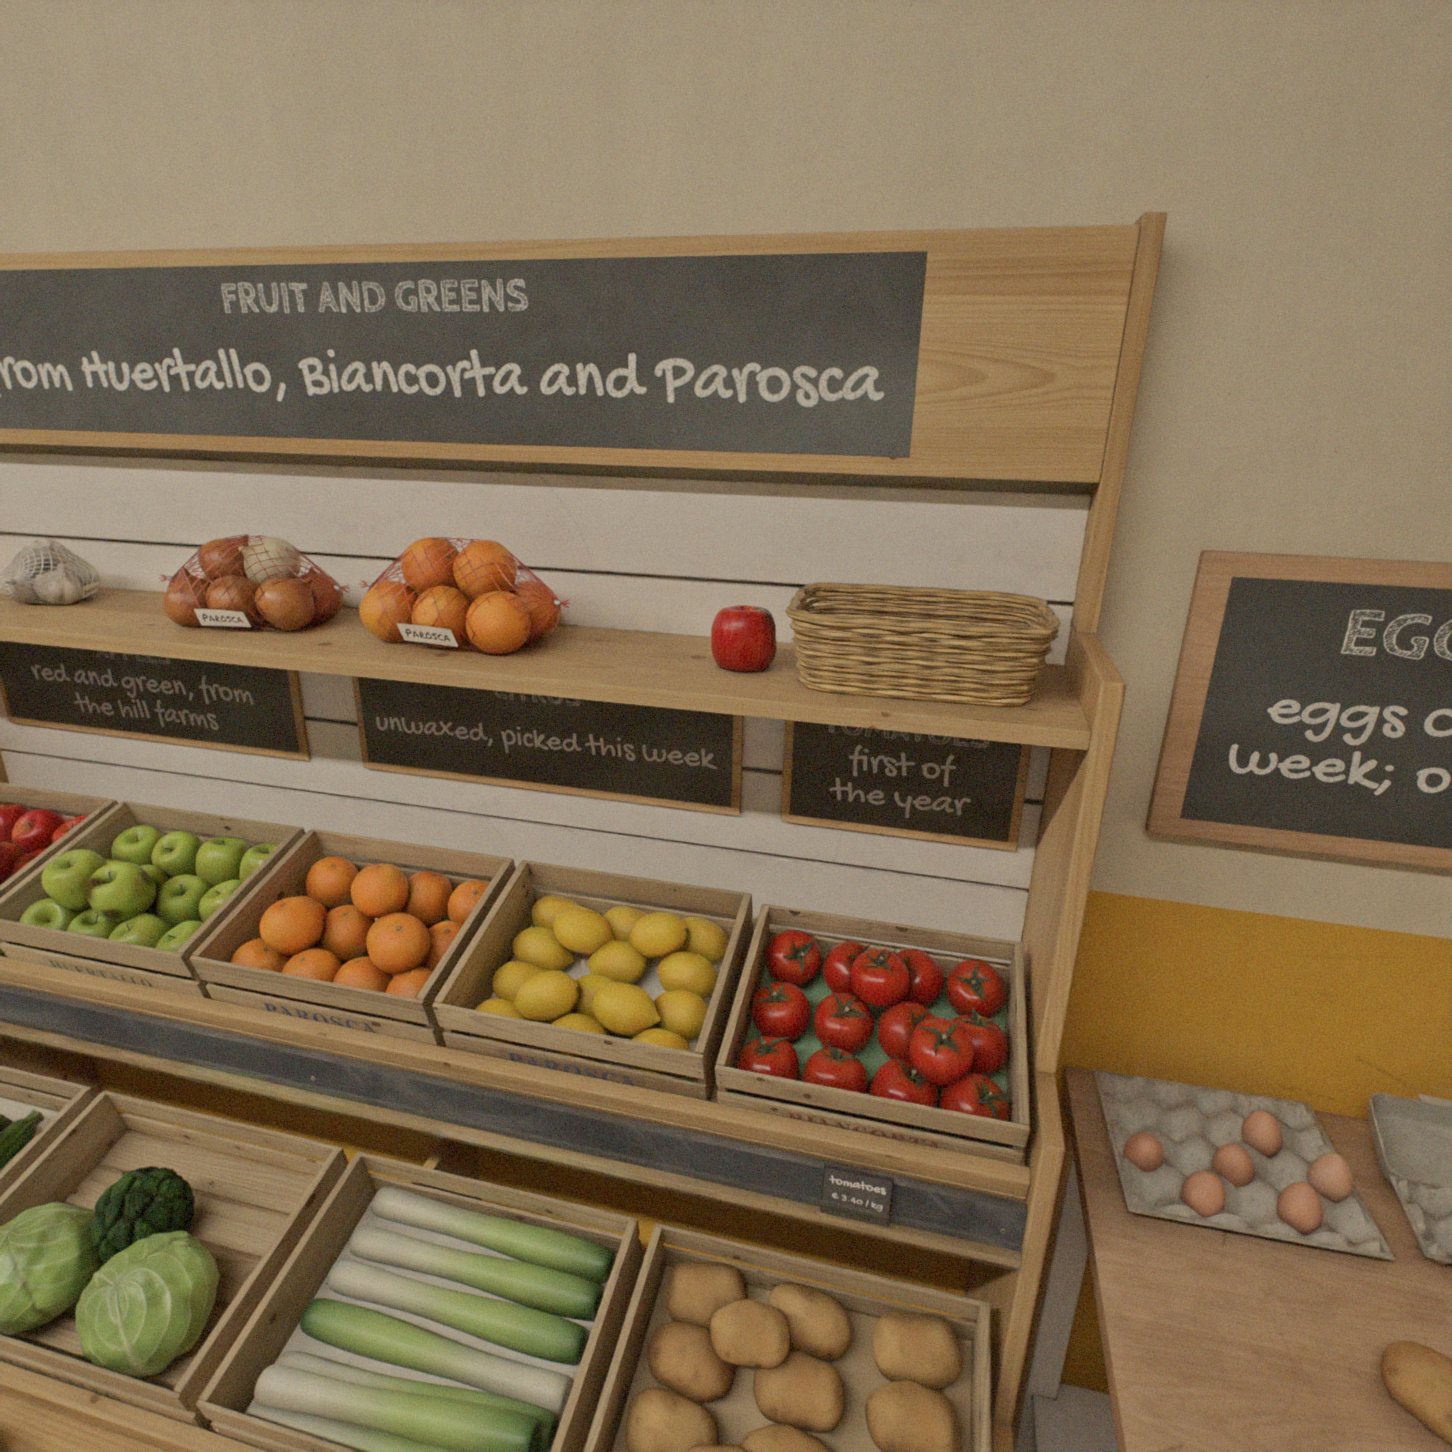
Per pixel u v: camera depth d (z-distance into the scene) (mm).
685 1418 951
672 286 968
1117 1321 882
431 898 1220
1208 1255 953
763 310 953
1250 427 934
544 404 1046
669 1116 995
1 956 1230
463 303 1031
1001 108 897
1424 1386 786
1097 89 873
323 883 1250
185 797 1458
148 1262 1036
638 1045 970
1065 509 986
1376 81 820
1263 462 941
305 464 1204
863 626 873
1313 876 1068
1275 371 912
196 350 1136
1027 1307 931
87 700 1431
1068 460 928
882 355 938
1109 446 916
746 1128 970
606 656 1040
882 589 1037
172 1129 1295
